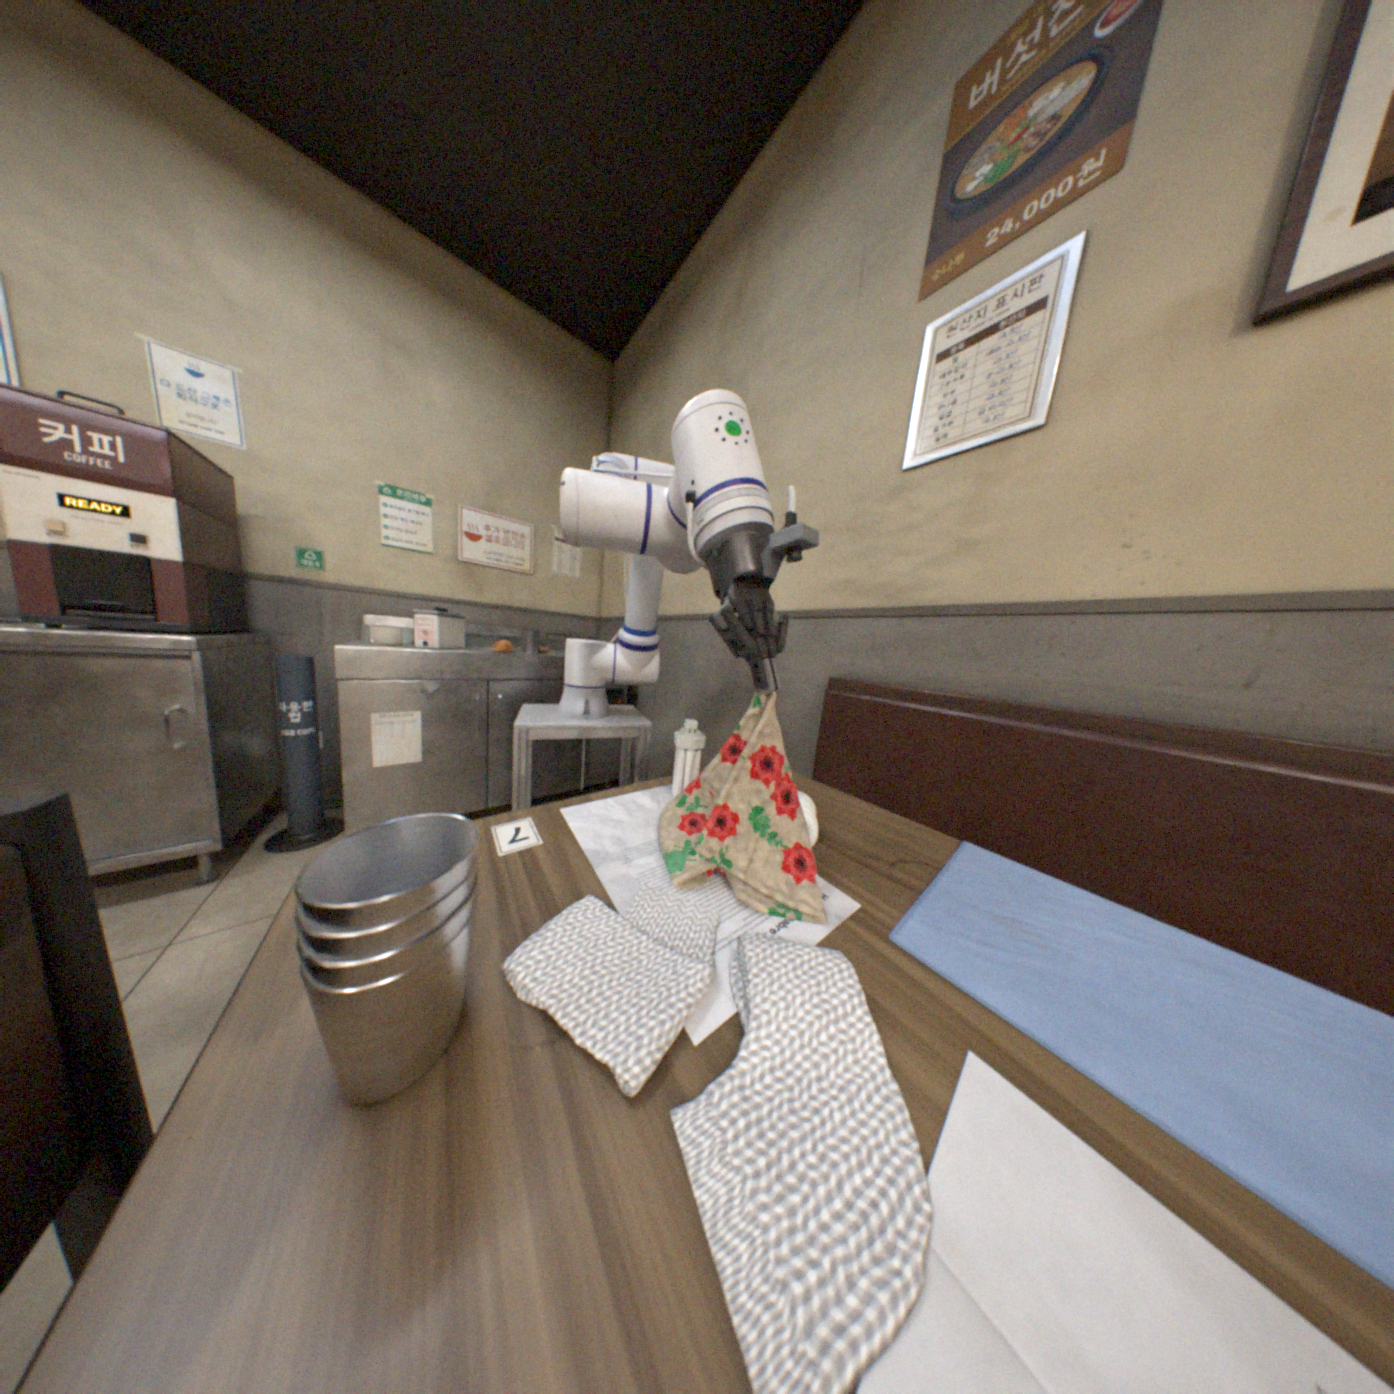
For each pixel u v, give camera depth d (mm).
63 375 1063
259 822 1426
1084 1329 116
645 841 376
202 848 1052
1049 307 624
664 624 1681
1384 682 410
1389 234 397
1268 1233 140
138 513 925
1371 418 415
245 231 1224
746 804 328
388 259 1452
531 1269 118
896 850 403
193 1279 111
